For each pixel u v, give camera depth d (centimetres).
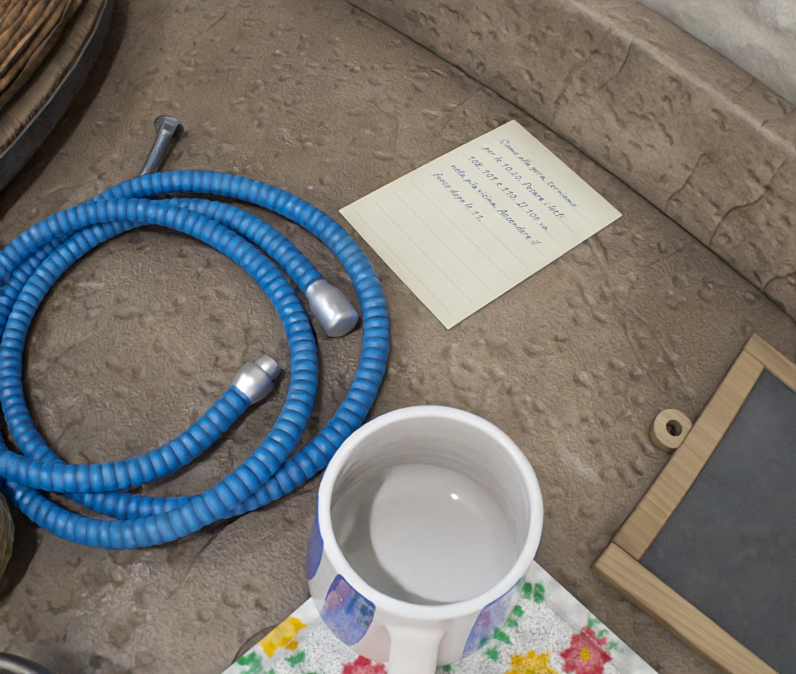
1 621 32.5
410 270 43.7
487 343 41.5
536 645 32.8
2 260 40.0
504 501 32.6
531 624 33.3
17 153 43.5
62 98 46.3
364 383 38.2
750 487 36.5
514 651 32.6
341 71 52.6
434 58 53.7
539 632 33.1
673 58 38.5
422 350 41.1
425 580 33.5
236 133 49.1
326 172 47.4
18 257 40.6
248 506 35.1
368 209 45.8
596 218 46.2
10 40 43.9
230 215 43.4
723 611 33.2
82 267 43.3
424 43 53.5
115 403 38.9
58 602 33.3
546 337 41.8
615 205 47.0
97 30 49.2
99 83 51.9
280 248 42.0
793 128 36.4
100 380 39.5
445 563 33.9
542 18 43.3
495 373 40.6
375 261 44.0
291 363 38.9
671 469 36.7
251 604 34.0
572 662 32.3
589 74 43.6
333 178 47.1
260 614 33.7
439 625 25.4
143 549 35.0
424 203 46.2
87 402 38.8
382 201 46.1
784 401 39.2
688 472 36.6
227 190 44.4
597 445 38.6
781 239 39.8
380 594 24.7
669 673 32.5
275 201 44.2
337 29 55.3
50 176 47.0
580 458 38.2
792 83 37.4
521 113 50.9
